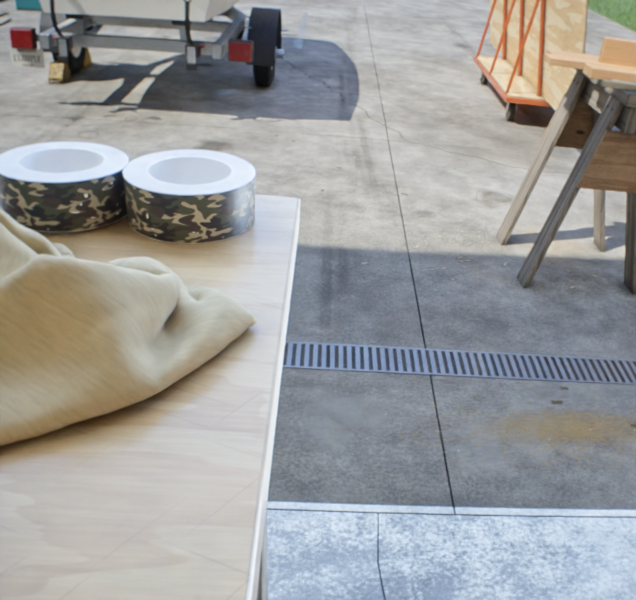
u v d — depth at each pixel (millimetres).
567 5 3605
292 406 1823
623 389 2059
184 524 367
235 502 384
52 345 423
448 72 5483
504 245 2816
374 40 6324
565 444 1818
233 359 495
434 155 3674
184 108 3925
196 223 627
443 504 1593
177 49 3614
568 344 2236
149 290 458
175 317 498
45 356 422
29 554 337
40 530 350
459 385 1984
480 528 1543
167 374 446
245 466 409
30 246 515
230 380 475
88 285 427
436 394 1937
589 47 7523
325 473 1633
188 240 634
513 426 1857
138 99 3995
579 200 3360
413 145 3778
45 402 403
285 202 739
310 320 2182
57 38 3436
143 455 406
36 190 597
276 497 1552
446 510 1578
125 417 431
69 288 423
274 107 4116
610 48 2364
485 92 5042
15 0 6125
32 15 5981
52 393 408
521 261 2709
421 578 1412
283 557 1416
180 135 3521
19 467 385
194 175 699
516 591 1409
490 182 3422
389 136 3868
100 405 415
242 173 665
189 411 443
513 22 4873
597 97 2404
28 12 6095
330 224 2796
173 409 443
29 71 4334
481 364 2080
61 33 3396
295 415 1794
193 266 602
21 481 376
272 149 3478
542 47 4135
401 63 5575
